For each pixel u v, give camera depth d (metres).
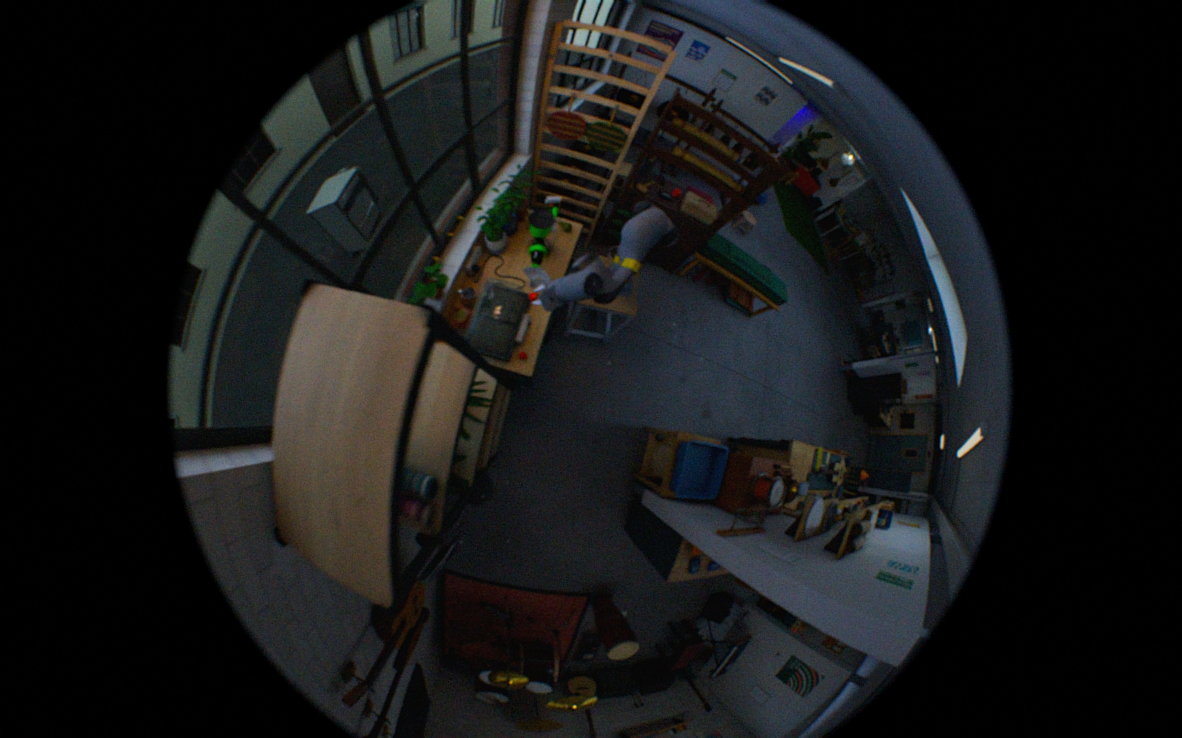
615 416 2.160
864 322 4.445
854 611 0.220
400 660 0.500
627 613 2.015
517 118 0.829
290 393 0.233
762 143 1.796
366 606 0.484
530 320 1.195
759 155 0.832
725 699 1.105
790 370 2.869
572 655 1.803
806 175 3.465
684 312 2.440
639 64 0.467
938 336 1.382
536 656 1.472
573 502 2.007
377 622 0.482
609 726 0.947
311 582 0.236
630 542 2.096
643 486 2.001
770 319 2.834
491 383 1.070
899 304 3.557
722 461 1.617
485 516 1.814
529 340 1.186
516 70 0.483
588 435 2.089
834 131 1.729
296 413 0.236
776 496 1.259
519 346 1.172
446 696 0.896
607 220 2.258
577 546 1.975
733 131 0.754
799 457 1.647
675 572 1.275
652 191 1.558
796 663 0.828
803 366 2.986
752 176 1.008
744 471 1.454
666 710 1.167
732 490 1.498
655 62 1.134
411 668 0.675
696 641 1.704
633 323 2.279
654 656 2.029
